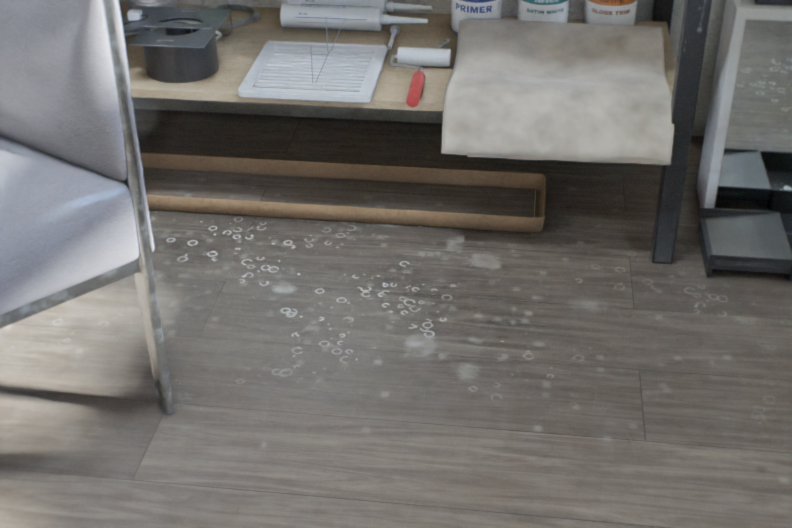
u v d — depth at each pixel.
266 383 1.857
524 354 1.917
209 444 1.732
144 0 2.403
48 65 1.473
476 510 1.608
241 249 2.214
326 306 2.045
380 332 1.975
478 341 1.950
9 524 1.594
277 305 2.049
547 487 1.645
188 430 1.760
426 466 1.685
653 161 1.996
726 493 1.632
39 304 1.555
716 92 2.224
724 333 1.963
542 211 2.294
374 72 2.177
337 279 2.120
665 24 2.406
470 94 2.060
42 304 1.559
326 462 1.695
